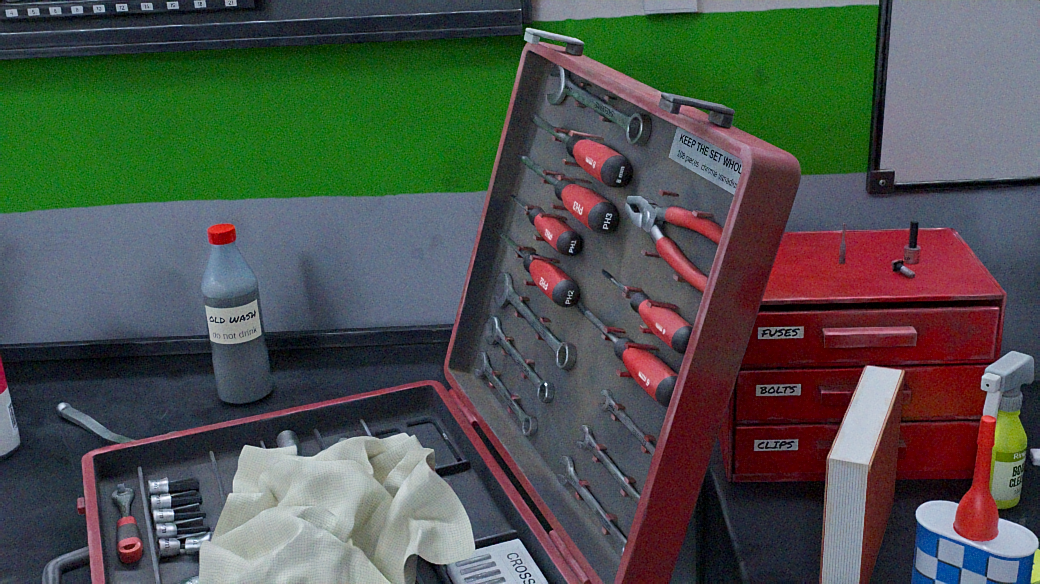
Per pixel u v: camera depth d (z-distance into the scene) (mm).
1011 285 1639
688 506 983
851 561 1197
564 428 1171
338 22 1396
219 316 1419
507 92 1529
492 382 1323
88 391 1523
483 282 1366
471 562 1101
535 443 1225
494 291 1363
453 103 1534
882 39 1488
